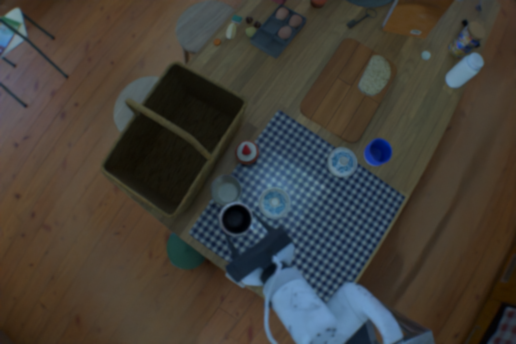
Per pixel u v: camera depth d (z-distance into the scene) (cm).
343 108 106.2
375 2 114.6
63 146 199.8
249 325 179.5
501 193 192.6
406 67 111.3
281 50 110.0
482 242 186.8
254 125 107.2
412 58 112.0
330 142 106.1
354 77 108.3
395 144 105.9
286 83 110.0
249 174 104.2
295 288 51.8
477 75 208.5
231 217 77.8
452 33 114.5
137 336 177.8
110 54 212.0
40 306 180.1
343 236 100.5
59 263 185.6
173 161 104.4
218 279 184.6
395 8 100.2
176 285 183.8
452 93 109.5
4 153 199.3
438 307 179.9
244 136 106.6
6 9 223.9
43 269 184.7
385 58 109.7
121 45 213.2
